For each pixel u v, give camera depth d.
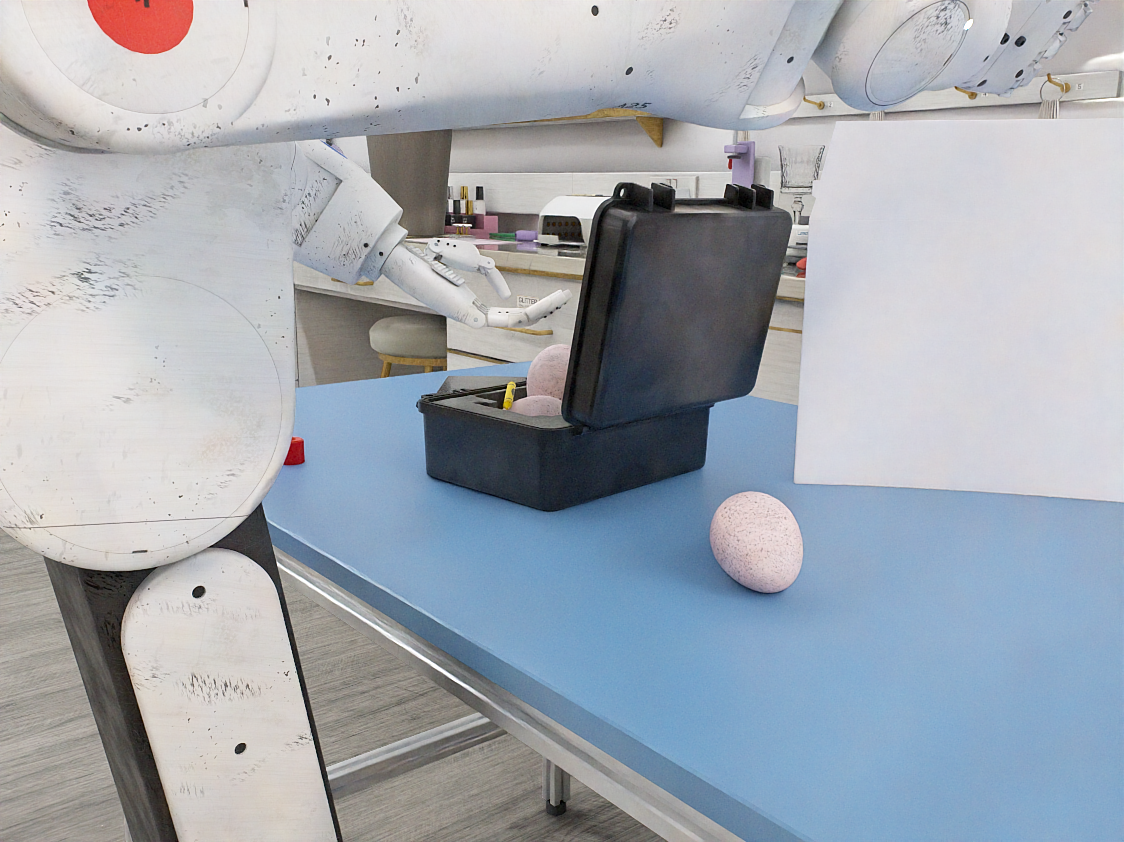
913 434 0.941
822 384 0.944
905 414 0.938
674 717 0.536
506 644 0.618
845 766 0.493
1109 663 0.607
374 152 2.630
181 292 0.509
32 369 0.475
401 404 1.294
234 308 0.526
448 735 1.600
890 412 0.940
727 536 0.694
